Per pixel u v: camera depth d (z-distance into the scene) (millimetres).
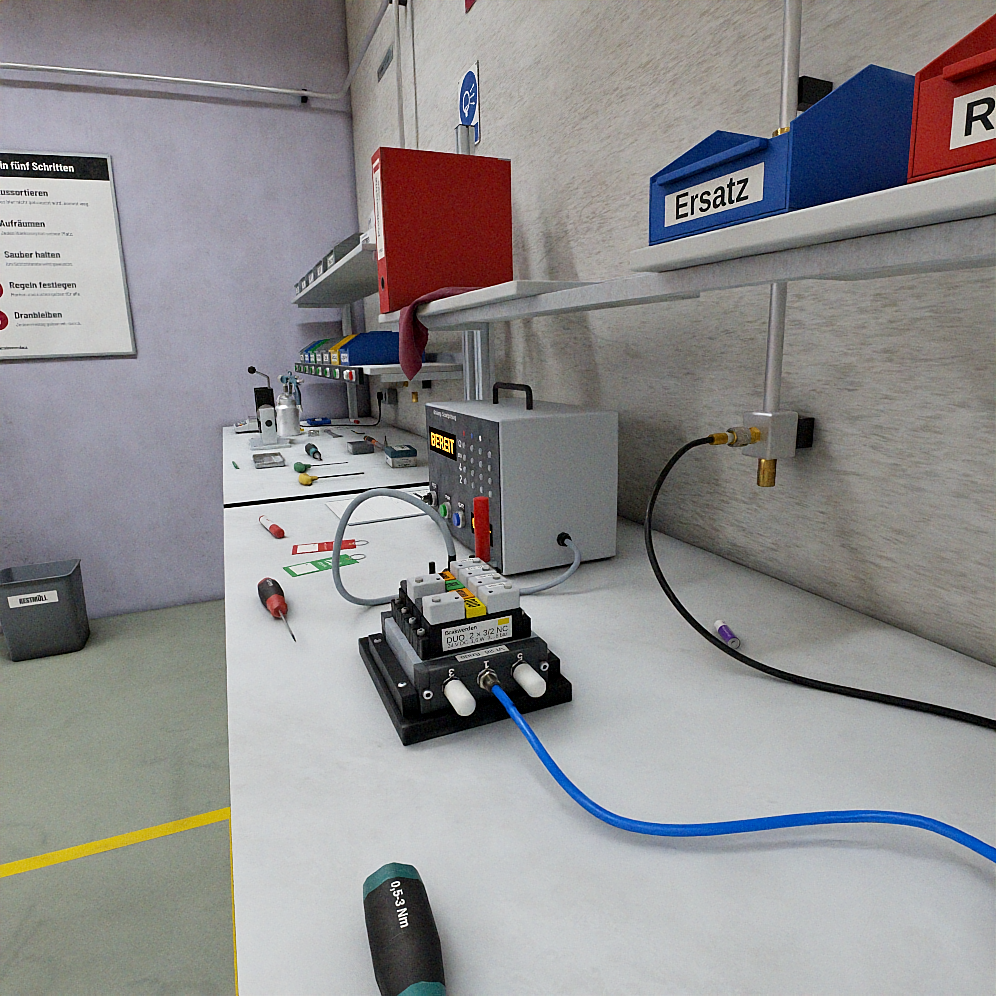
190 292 2936
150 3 2634
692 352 1032
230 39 2784
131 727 2136
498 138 1596
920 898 377
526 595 881
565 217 1345
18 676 2491
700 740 546
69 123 2611
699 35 928
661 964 344
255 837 445
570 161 1300
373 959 326
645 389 1161
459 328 1496
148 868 1530
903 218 330
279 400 2633
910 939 350
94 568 3006
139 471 3003
